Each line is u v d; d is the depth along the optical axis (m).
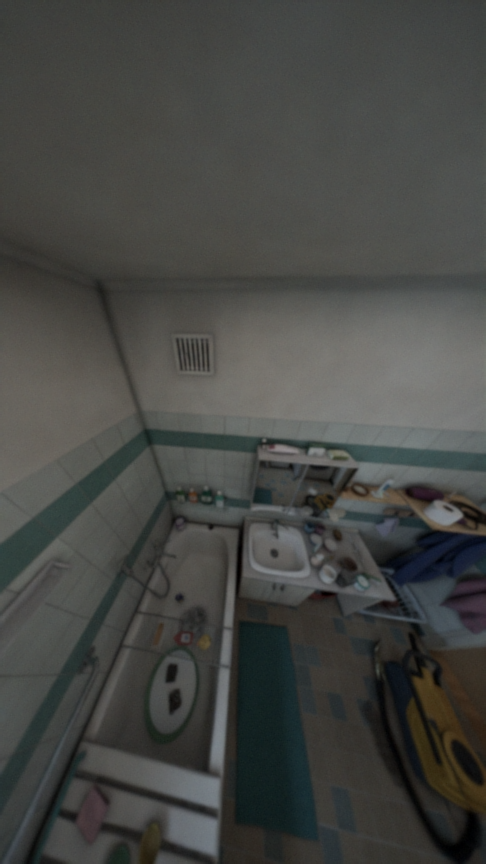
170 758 0.901
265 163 0.217
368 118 0.172
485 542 1.011
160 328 0.741
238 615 1.493
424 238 0.358
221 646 1.034
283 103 0.163
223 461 1.170
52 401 0.551
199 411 0.962
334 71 0.143
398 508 1.236
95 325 0.680
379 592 1.095
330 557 1.269
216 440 1.069
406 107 0.164
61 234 0.373
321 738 1.032
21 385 0.472
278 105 0.164
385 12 0.117
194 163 0.219
